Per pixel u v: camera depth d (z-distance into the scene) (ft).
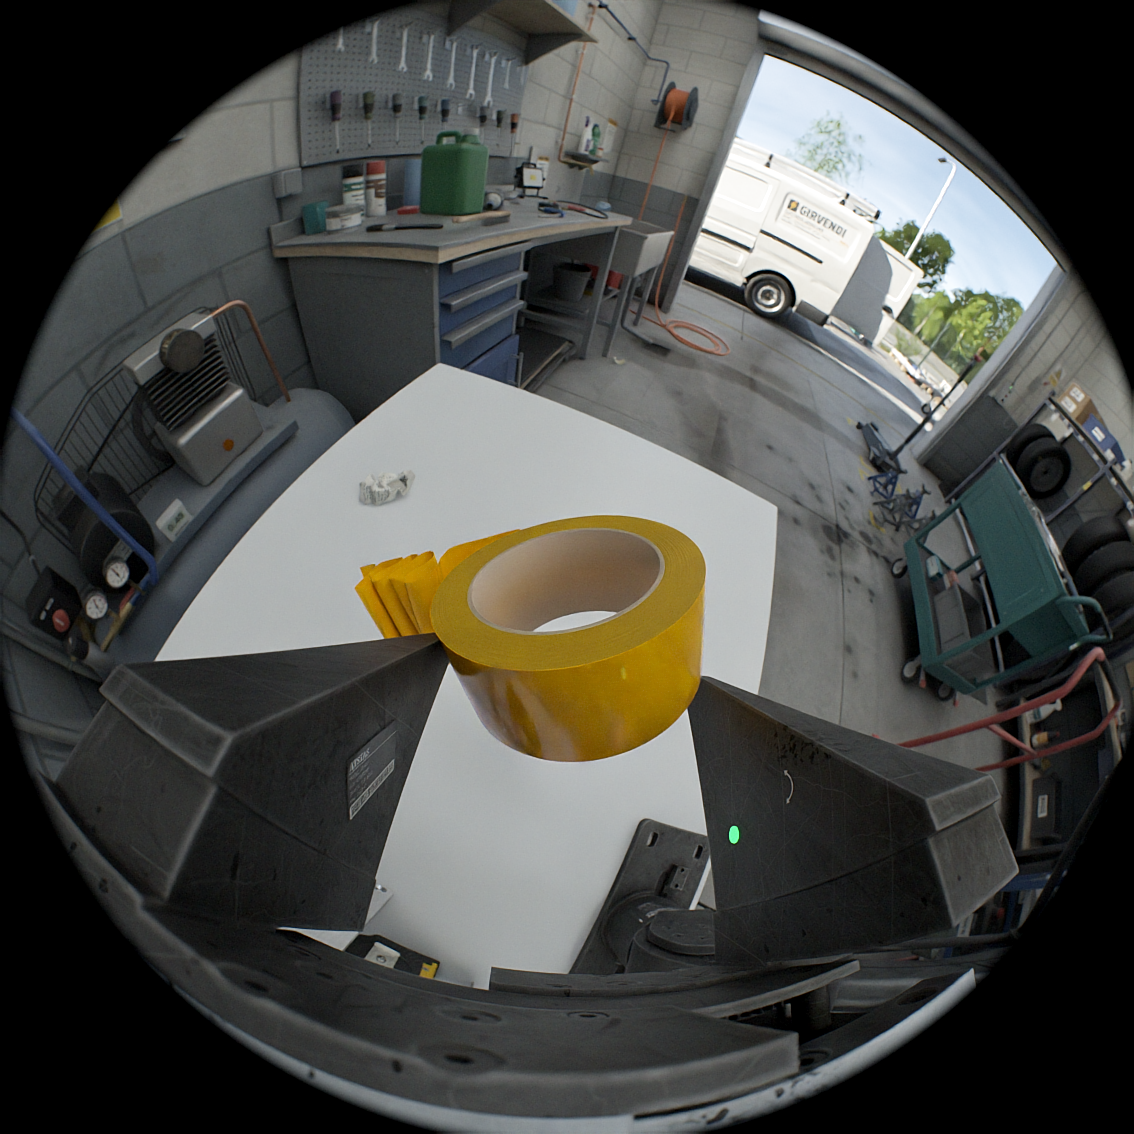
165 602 1.561
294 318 2.645
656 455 1.662
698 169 5.741
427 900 0.657
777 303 11.551
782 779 0.198
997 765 2.207
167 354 1.011
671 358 7.533
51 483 0.853
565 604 0.496
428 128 2.144
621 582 0.458
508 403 1.670
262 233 1.686
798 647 4.163
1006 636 4.535
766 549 1.495
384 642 0.268
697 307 10.557
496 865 0.750
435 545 1.206
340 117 1.252
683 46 2.737
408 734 0.264
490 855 0.762
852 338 17.651
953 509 4.021
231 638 0.873
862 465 7.237
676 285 8.581
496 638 0.285
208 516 1.782
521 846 0.790
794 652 4.113
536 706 0.267
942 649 3.729
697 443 5.878
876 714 3.830
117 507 1.058
